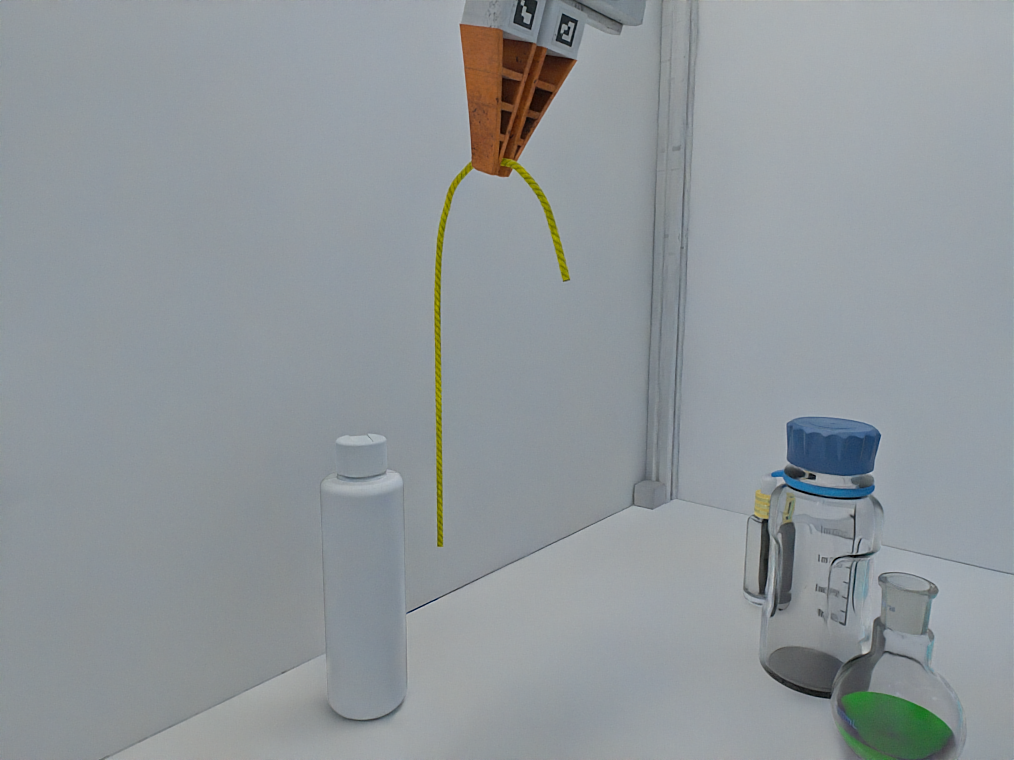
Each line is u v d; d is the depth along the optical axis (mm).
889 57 621
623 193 710
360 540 372
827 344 683
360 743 373
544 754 365
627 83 695
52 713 339
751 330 734
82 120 325
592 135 656
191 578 388
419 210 495
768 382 728
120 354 348
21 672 327
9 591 320
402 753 365
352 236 451
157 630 376
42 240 317
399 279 486
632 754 365
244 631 418
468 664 452
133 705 370
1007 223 576
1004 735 381
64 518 335
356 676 384
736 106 720
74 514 338
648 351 786
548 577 591
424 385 515
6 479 315
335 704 392
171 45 352
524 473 624
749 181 719
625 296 734
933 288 617
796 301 699
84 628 347
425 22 482
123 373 350
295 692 420
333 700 393
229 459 399
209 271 379
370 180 458
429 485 530
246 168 390
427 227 502
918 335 629
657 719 395
